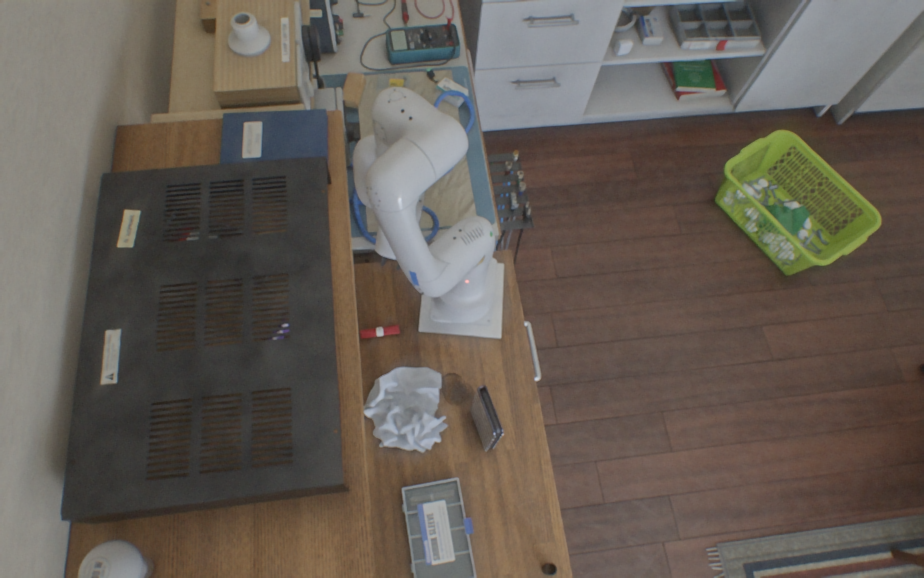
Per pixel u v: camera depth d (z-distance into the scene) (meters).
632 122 2.420
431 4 1.608
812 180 2.190
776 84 2.227
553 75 2.037
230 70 0.899
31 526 0.580
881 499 1.873
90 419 0.624
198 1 1.087
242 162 0.759
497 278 1.281
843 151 2.410
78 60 0.762
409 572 1.058
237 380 0.648
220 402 0.701
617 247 2.188
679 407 1.960
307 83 0.942
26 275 0.611
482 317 1.239
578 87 2.107
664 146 2.379
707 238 2.220
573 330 2.050
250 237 0.717
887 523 1.840
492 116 2.191
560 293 2.104
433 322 1.235
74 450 0.612
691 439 1.920
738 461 1.900
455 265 0.982
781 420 1.958
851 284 2.170
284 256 0.709
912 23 2.078
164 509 0.610
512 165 1.414
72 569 0.626
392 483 1.116
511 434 1.161
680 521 1.820
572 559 1.764
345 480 0.673
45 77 0.682
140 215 0.722
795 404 1.982
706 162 2.357
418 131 0.857
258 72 0.900
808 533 1.818
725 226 2.244
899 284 2.179
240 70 0.900
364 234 1.308
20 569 0.558
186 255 0.704
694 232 2.227
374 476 1.119
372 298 1.261
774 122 2.453
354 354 0.732
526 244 2.175
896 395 2.010
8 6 0.624
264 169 0.756
